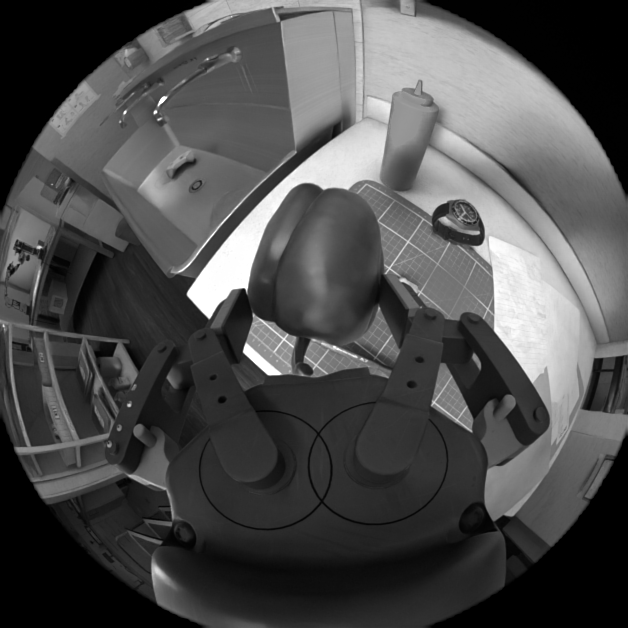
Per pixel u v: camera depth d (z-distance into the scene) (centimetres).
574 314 21.6
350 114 32.6
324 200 9.4
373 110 29.5
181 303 129.0
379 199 28.6
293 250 9.5
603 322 14.3
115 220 116.3
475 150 23.1
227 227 32.8
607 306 12.3
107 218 107.0
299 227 9.8
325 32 9.8
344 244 9.1
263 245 10.7
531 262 24.7
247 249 29.7
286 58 13.0
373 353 25.7
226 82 30.0
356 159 30.5
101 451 58.6
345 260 9.1
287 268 9.6
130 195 55.1
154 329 129.1
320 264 9.1
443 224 27.4
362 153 30.6
